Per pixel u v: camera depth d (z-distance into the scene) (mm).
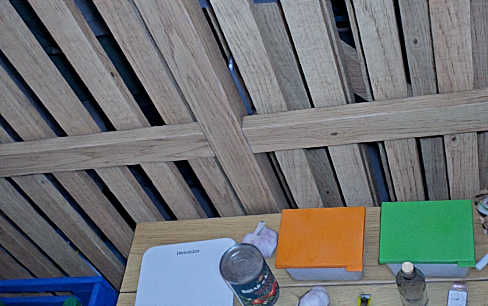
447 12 807
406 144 1014
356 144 1027
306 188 1136
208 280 1065
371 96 1151
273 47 1120
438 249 929
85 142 1069
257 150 1023
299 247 997
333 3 2415
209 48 885
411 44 1029
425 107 910
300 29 855
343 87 943
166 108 1009
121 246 1376
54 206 1277
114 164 1095
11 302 1497
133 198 1223
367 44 863
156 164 1129
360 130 958
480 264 957
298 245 1000
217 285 1055
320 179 1406
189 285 1070
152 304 1068
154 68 943
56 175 1190
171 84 965
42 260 1490
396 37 848
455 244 926
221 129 990
